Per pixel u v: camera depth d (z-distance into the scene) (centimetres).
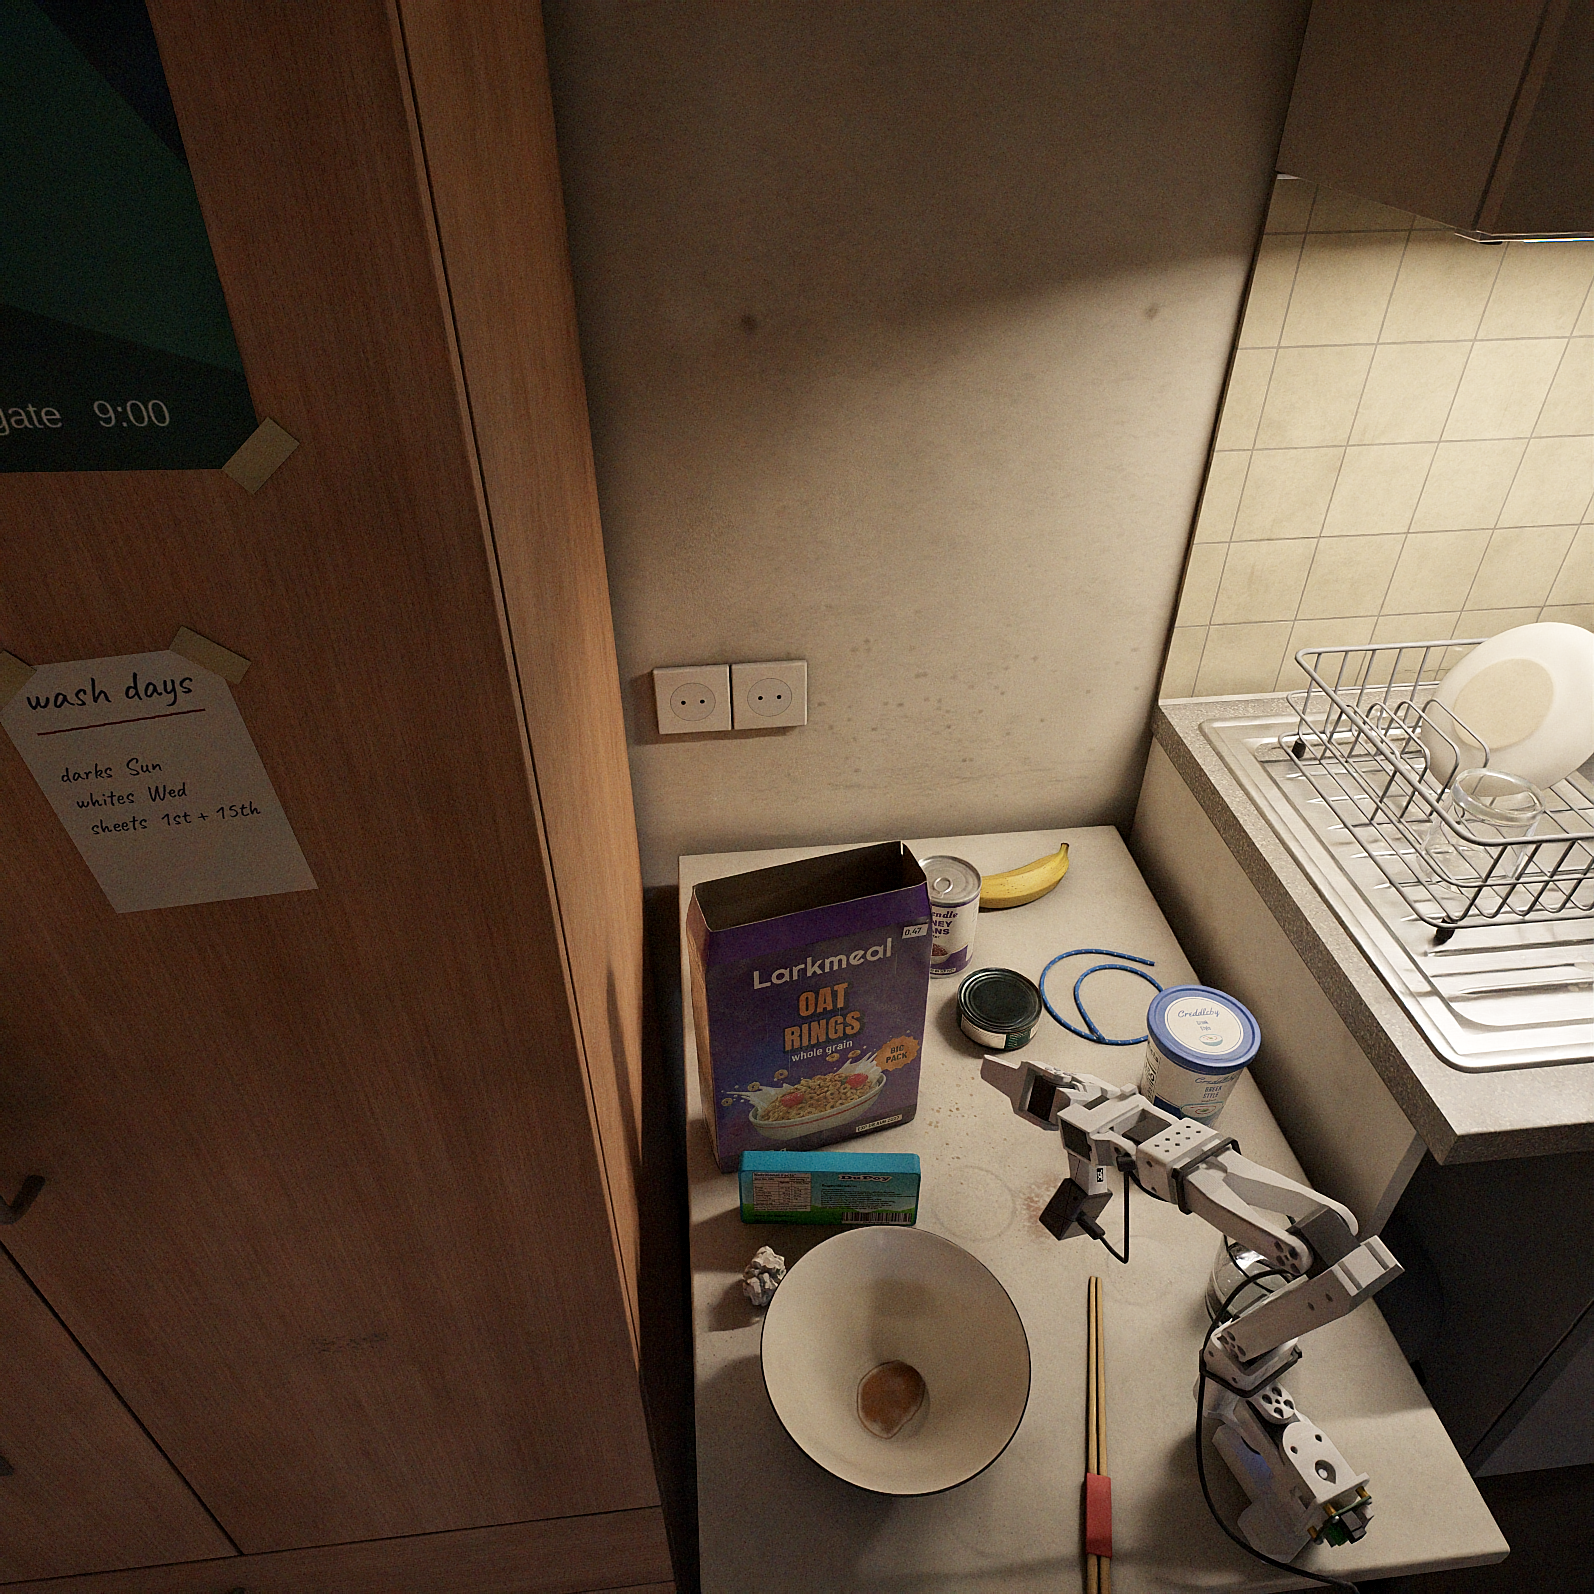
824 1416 78.6
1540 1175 117.2
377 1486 94.7
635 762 127.9
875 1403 81.8
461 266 44.1
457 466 43.7
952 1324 83.1
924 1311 84.3
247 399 41.4
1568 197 71.6
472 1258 76.1
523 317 61.5
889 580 117.4
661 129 90.8
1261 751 121.5
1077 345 104.8
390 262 39.2
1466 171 74.1
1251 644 125.9
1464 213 74.6
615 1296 80.9
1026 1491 77.8
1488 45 71.4
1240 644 125.8
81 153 36.3
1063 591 120.4
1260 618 124.0
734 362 102.5
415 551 45.6
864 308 100.8
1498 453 115.0
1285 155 95.5
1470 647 129.4
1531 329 107.5
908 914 86.5
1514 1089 84.7
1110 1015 113.2
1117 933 122.8
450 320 41.7
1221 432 110.5
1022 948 121.0
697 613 117.4
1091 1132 79.4
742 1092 92.4
